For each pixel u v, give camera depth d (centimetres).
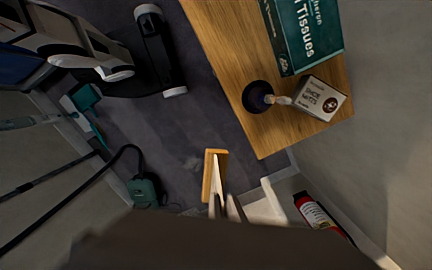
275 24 27.8
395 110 30.2
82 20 51.6
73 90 111.4
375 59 29.3
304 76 34.2
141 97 107.5
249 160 134.0
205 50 33.6
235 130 123.8
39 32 36.1
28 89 93.4
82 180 110.5
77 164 112.6
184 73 108.1
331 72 35.2
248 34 32.5
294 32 26.4
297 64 28.3
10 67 73.7
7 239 66.0
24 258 67.9
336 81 36.0
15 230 69.6
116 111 117.7
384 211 47.7
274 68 34.9
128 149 129.7
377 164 41.6
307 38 26.7
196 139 126.5
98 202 113.7
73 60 47.6
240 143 128.0
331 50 27.4
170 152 130.8
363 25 28.4
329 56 27.8
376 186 46.0
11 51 65.4
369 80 32.6
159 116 119.3
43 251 75.0
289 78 35.7
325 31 26.3
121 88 95.6
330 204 88.3
